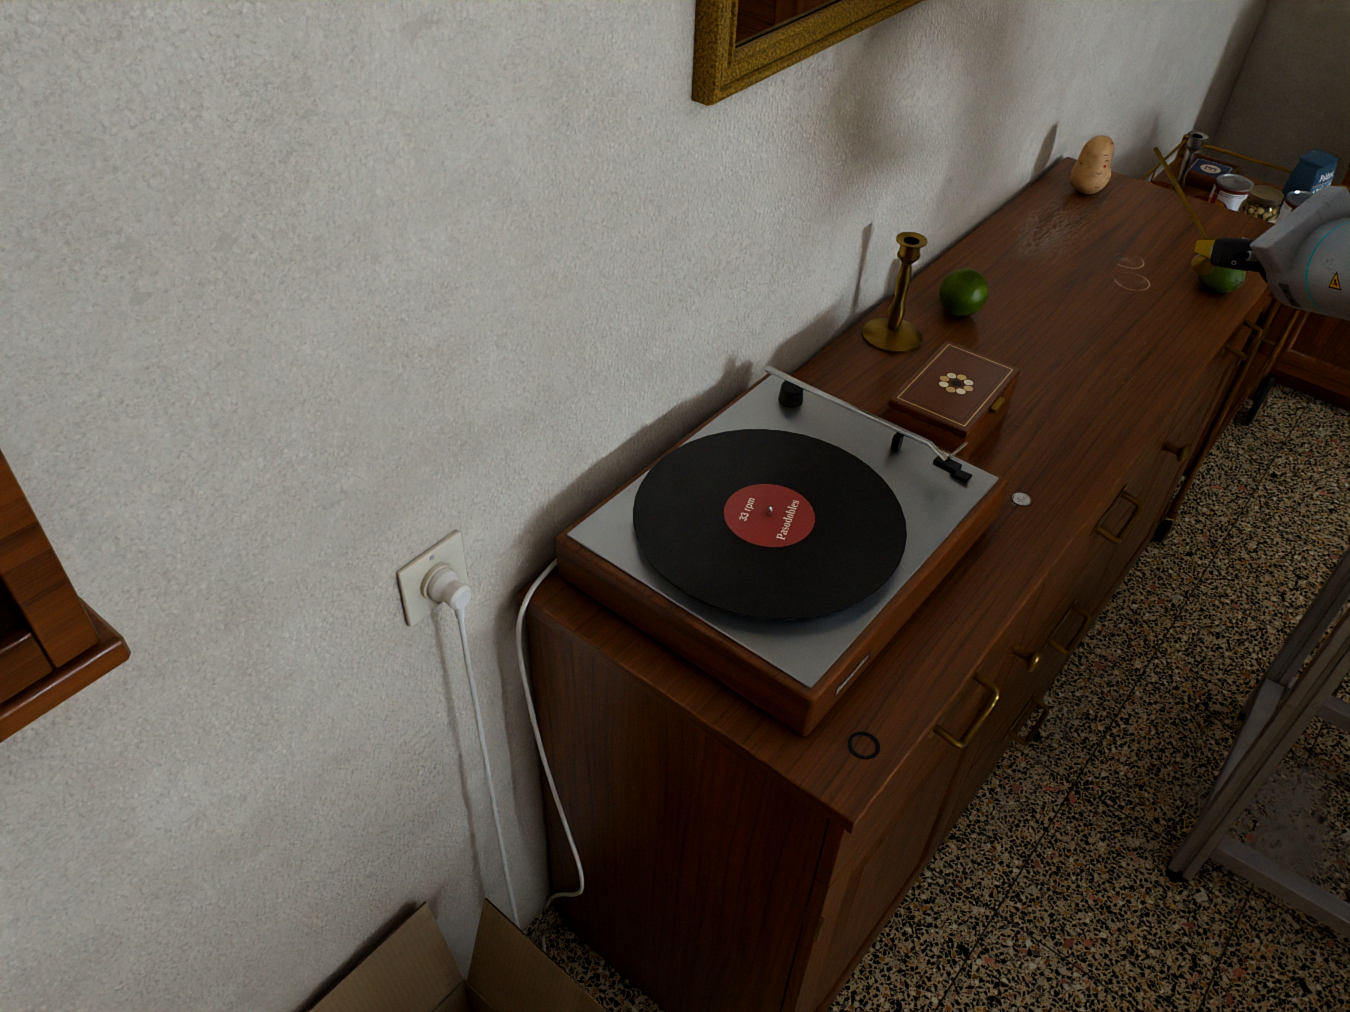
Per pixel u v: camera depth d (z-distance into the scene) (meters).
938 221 1.718
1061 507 1.328
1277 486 2.666
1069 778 2.029
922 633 1.172
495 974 1.392
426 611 1.085
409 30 0.757
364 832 1.197
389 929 1.349
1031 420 1.454
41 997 0.911
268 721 0.980
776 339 1.449
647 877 1.422
